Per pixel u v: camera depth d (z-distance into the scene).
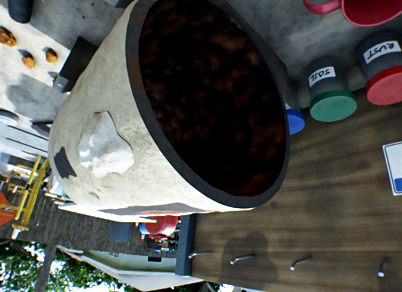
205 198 0.203
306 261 0.436
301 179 0.515
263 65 0.371
